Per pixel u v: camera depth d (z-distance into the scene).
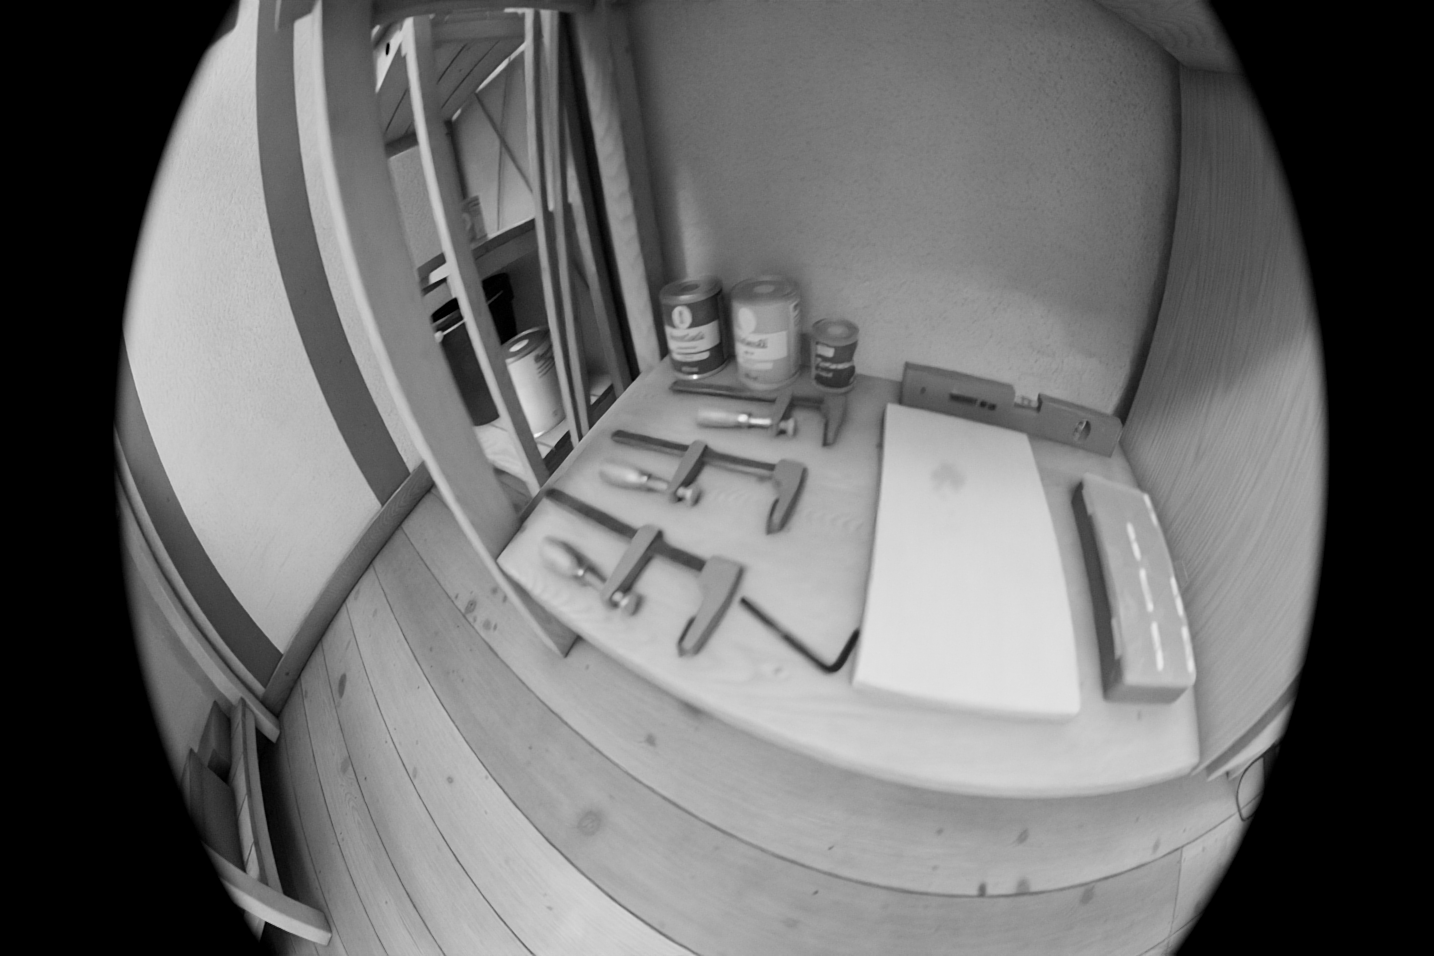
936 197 0.390
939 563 0.281
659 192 0.574
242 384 0.259
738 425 0.477
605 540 0.381
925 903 0.210
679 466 0.421
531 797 0.352
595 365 0.894
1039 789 0.139
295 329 0.401
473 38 0.299
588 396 0.632
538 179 0.463
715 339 0.566
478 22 0.291
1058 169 0.264
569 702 0.458
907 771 0.189
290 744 0.247
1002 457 0.349
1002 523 0.290
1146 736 0.098
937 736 0.199
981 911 0.170
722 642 0.288
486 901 0.228
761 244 0.554
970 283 0.426
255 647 0.255
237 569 0.236
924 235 0.428
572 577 0.339
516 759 0.389
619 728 0.430
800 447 0.442
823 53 0.348
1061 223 0.299
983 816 0.256
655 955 0.215
